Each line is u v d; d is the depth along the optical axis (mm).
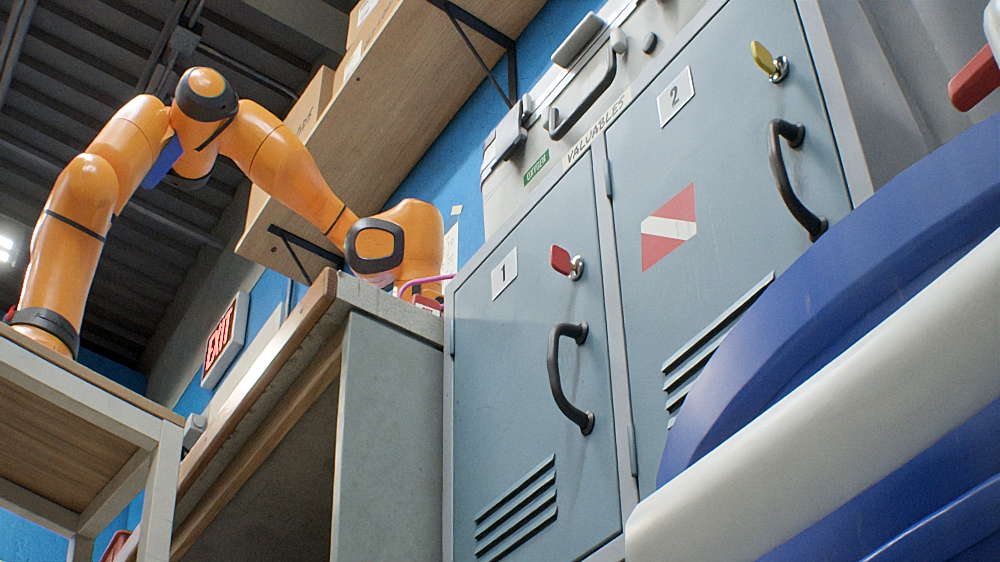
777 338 205
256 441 1421
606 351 1008
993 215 174
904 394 149
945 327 144
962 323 141
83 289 1543
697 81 1011
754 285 856
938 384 145
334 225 1963
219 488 1509
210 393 3841
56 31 3882
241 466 1447
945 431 151
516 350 1148
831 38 867
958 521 161
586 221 1107
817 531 192
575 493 979
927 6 623
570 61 1269
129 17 3823
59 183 1546
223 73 4063
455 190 2508
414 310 1308
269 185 1876
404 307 1300
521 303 1169
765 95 915
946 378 144
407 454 1203
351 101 2593
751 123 921
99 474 1500
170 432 1388
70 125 4201
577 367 1040
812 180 832
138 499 4424
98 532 1565
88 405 1308
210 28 3896
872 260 188
